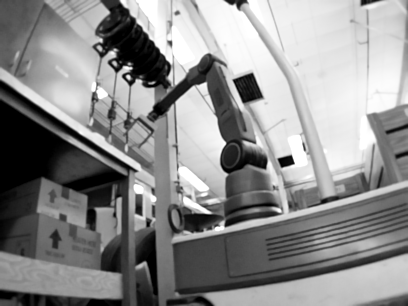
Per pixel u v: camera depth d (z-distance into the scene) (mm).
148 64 3668
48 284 920
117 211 4886
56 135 1155
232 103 1206
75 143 1244
